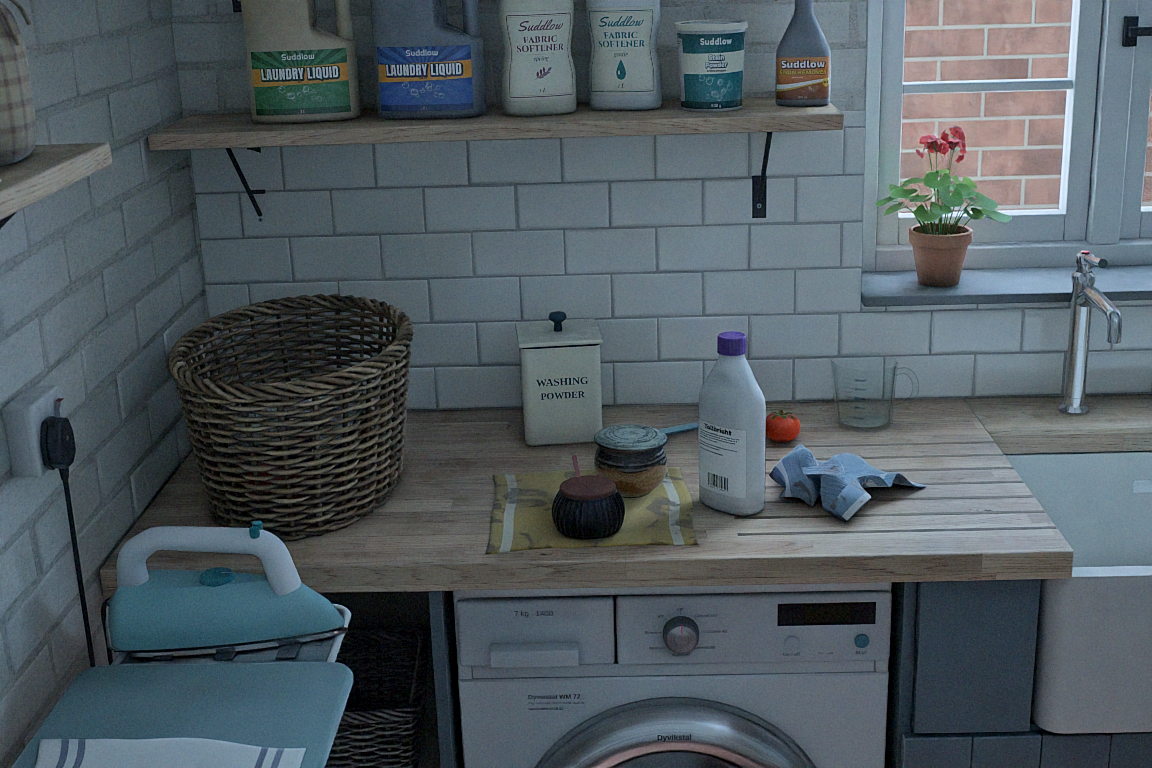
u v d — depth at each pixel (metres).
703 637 1.968
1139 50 2.433
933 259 2.392
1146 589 1.877
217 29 2.293
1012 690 1.945
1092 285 2.282
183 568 1.893
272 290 2.415
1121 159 2.465
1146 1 2.408
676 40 2.281
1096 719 1.940
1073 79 2.452
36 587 1.713
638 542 1.920
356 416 1.951
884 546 1.885
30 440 1.630
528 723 2.021
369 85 2.313
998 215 2.390
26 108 1.368
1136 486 2.302
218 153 2.347
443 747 2.016
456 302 2.413
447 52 2.128
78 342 1.865
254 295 2.419
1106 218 2.497
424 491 2.122
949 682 1.944
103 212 1.968
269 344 2.295
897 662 1.983
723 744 1.969
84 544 1.862
